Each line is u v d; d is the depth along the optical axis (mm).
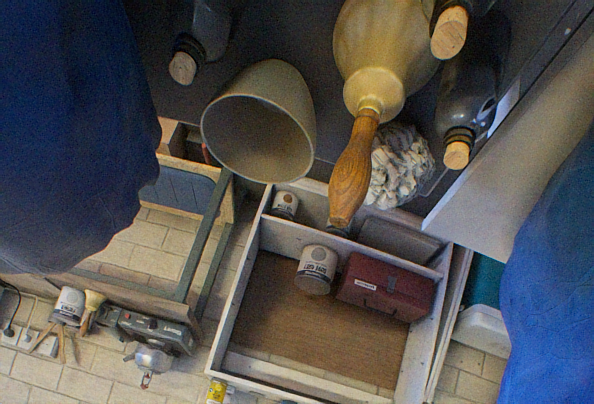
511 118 287
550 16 196
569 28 696
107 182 224
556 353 267
